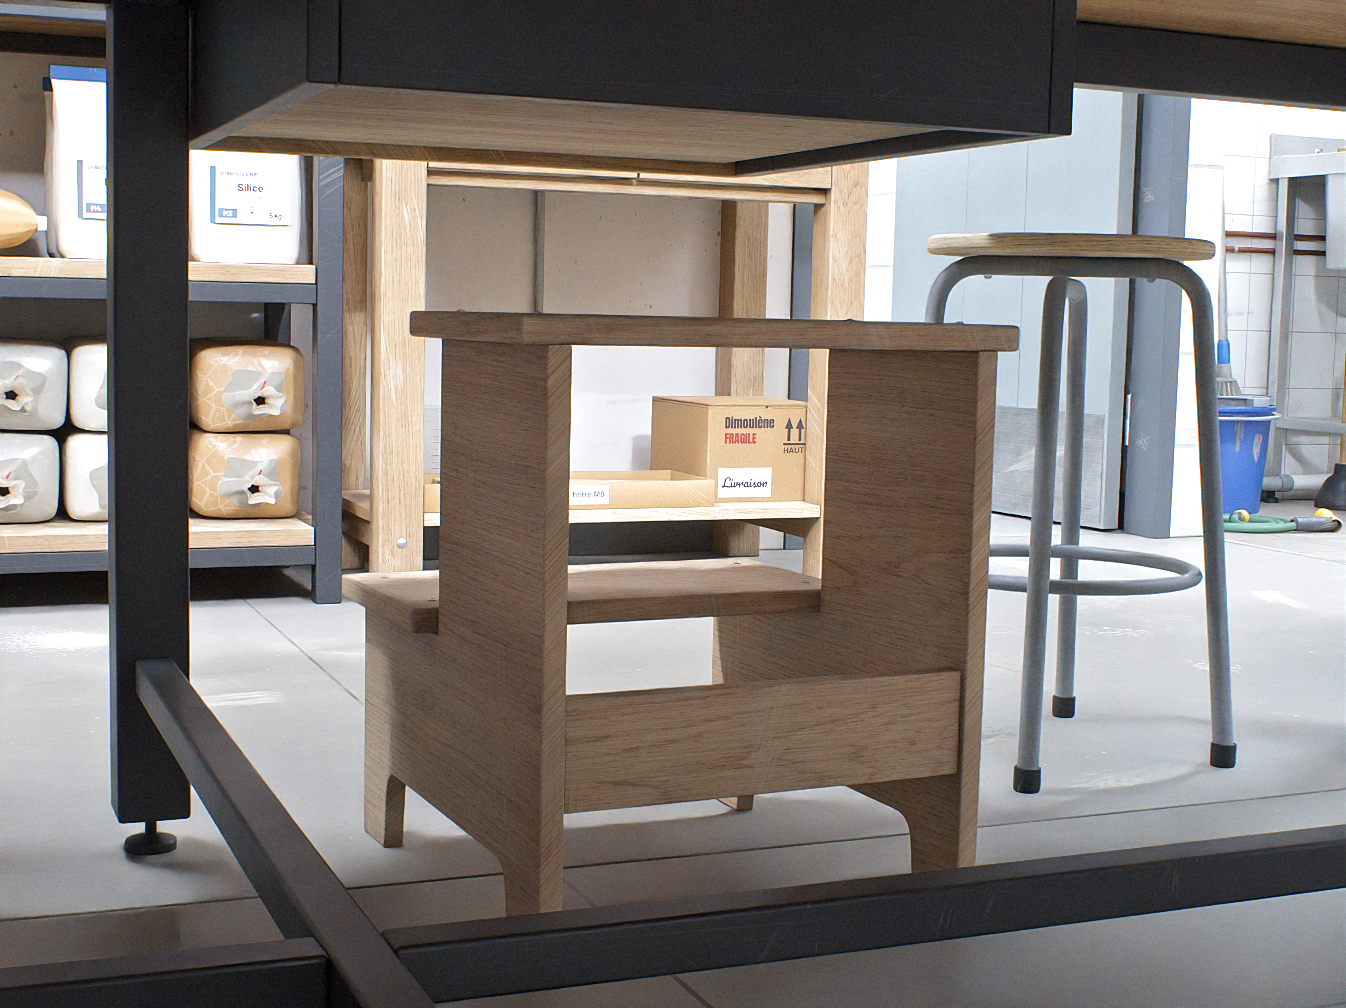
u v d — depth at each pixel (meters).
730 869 1.559
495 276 3.390
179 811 1.553
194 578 3.109
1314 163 4.675
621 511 3.031
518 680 1.290
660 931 0.905
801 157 1.650
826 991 1.281
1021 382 4.325
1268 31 1.860
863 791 1.535
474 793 1.378
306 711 2.120
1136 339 4.050
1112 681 2.410
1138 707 2.250
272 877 0.972
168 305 1.507
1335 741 2.087
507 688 1.310
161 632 1.532
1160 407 3.980
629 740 1.287
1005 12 1.273
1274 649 2.674
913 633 1.462
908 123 1.255
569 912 0.911
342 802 1.738
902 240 4.719
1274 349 4.847
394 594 1.511
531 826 1.274
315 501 2.860
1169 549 3.827
